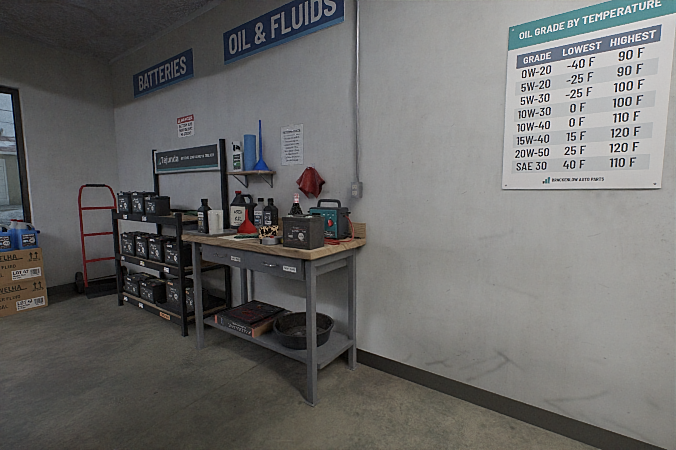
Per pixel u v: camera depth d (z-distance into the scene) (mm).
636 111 1277
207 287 3146
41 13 2890
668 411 1301
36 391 1881
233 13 2601
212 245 2136
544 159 1466
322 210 2003
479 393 1723
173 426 1594
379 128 1937
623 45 1283
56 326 2784
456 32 1643
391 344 2013
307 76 2219
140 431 1562
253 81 2532
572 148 1404
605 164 1345
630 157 1298
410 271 1898
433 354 1858
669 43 1209
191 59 2974
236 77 2644
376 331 2069
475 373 1730
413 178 1840
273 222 2407
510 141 1538
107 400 1795
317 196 2216
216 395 1833
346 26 2010
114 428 1583
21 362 2201
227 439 1509
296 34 2236
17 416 1672
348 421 1620
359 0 1943
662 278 1278
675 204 1240
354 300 2053
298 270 1703
